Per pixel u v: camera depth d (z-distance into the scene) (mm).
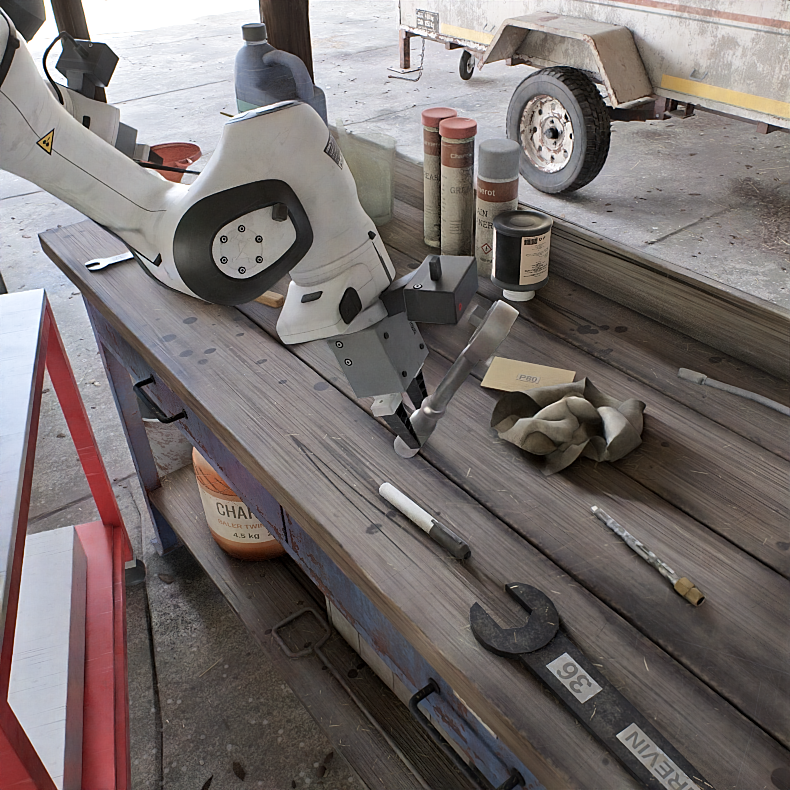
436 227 1374
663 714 653
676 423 967
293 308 665
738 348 1067
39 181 626
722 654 698
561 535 822
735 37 2909
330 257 655
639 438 908
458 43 4167
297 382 1068
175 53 6618
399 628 770
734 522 828
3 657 822
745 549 799
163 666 1707
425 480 898
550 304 1217
